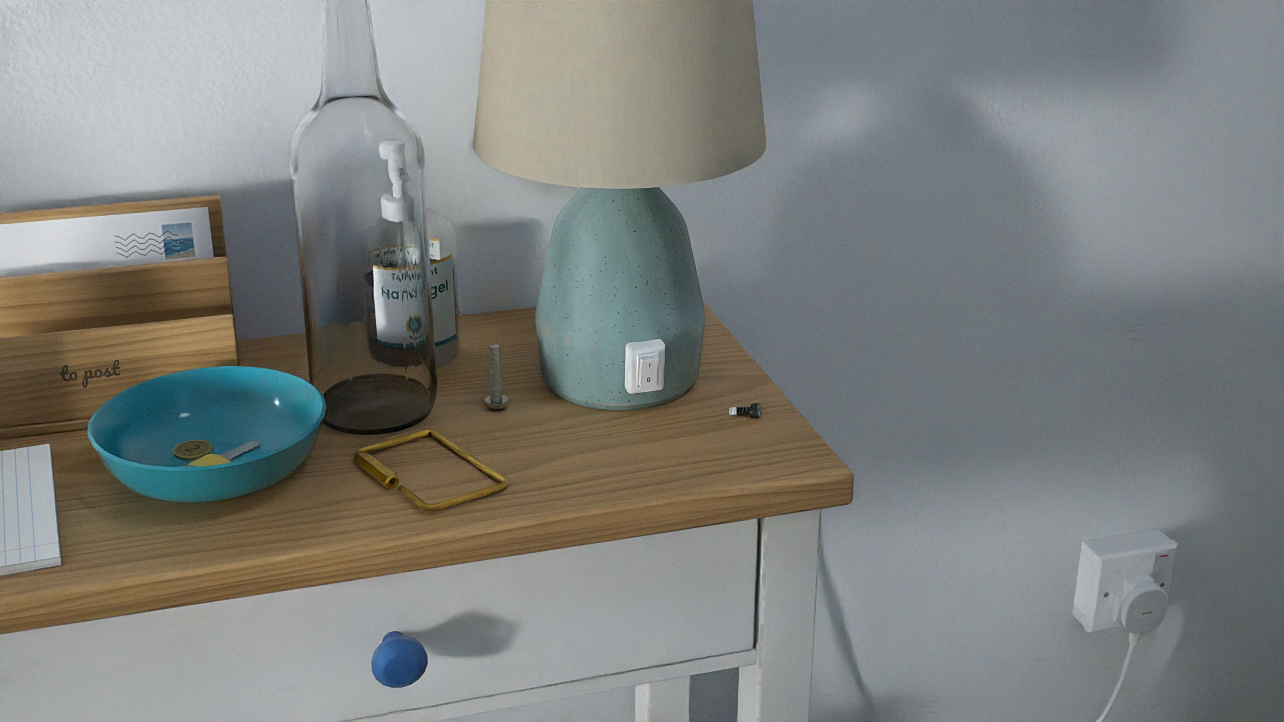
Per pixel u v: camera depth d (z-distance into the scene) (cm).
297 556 92.8
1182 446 152.7
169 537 94.4
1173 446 152.4
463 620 99.9
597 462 103.1
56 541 92.7
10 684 92.6
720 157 100.3
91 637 92.9
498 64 100.1
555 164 98.8
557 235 108.2
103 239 110.2
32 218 108.9
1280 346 151.2
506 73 99.5
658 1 95.4
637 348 106.5
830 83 126.6
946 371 141.1
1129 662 155.5
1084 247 140.1
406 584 97.6
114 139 112.3
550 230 124.7
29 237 108.9
